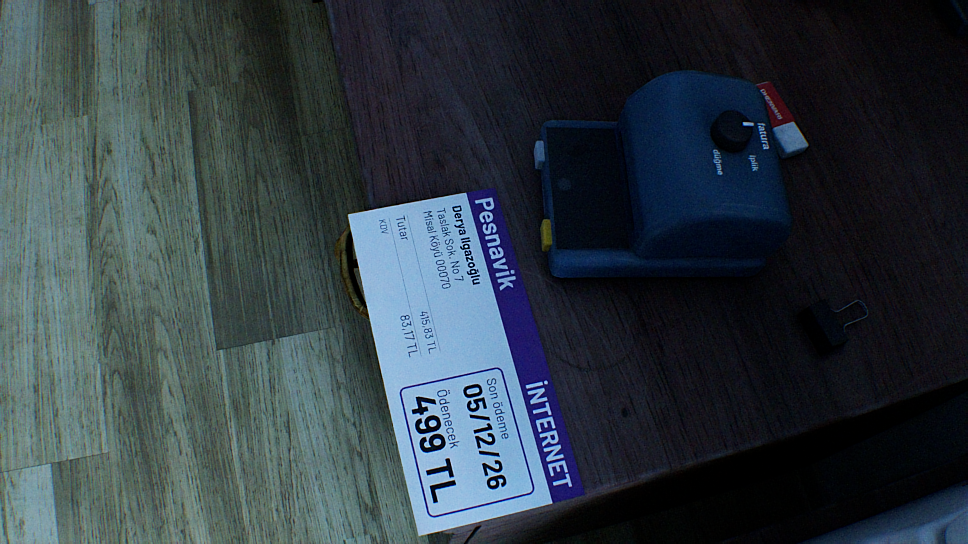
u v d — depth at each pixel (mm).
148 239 1324
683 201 458
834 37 638
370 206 539
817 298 536
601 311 520
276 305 1296
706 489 959
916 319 536
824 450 944
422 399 485
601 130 539
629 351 510
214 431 1204
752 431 495
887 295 542
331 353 1271
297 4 1552
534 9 619
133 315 1267
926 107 618
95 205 1341
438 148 559
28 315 1250
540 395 491
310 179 1394
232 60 1486
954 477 625
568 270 506
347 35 594
